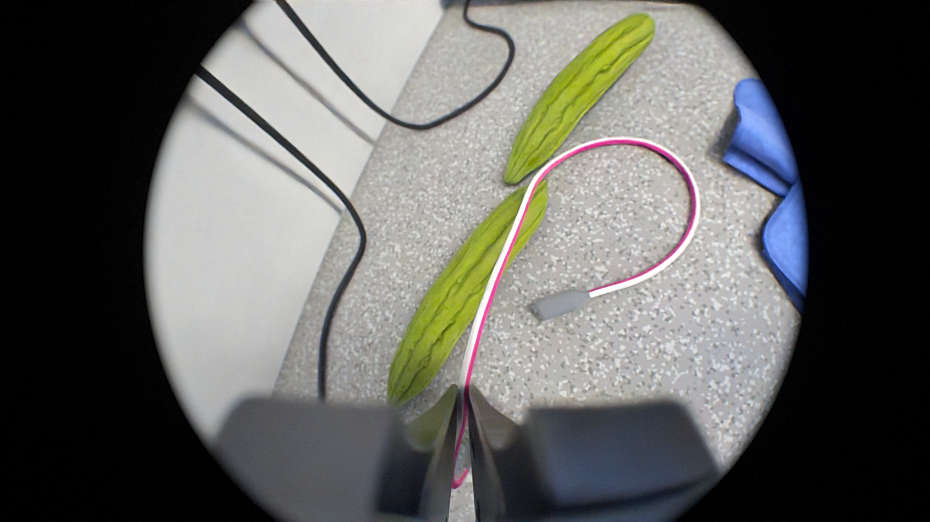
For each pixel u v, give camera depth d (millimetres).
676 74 209
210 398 204
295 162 237
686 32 216
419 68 321
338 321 251
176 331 175
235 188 198
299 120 230
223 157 185
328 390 234
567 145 224
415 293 232
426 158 272
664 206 185
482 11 317
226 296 208
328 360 243
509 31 289
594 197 204
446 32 327
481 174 244
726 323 153
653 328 167
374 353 229
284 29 195
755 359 141
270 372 255
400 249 251
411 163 277
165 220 158
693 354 155
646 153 200
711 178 179
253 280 226
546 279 199
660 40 223
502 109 258
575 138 223
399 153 287
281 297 253
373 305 243
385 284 245
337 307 256
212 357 204
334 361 240
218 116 174
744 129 155
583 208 205
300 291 270
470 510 170
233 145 189
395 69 308
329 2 219
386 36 284
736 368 144
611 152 209
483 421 80
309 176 252
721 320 154
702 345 154
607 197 201
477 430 78
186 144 160
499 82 266
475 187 243
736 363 144
